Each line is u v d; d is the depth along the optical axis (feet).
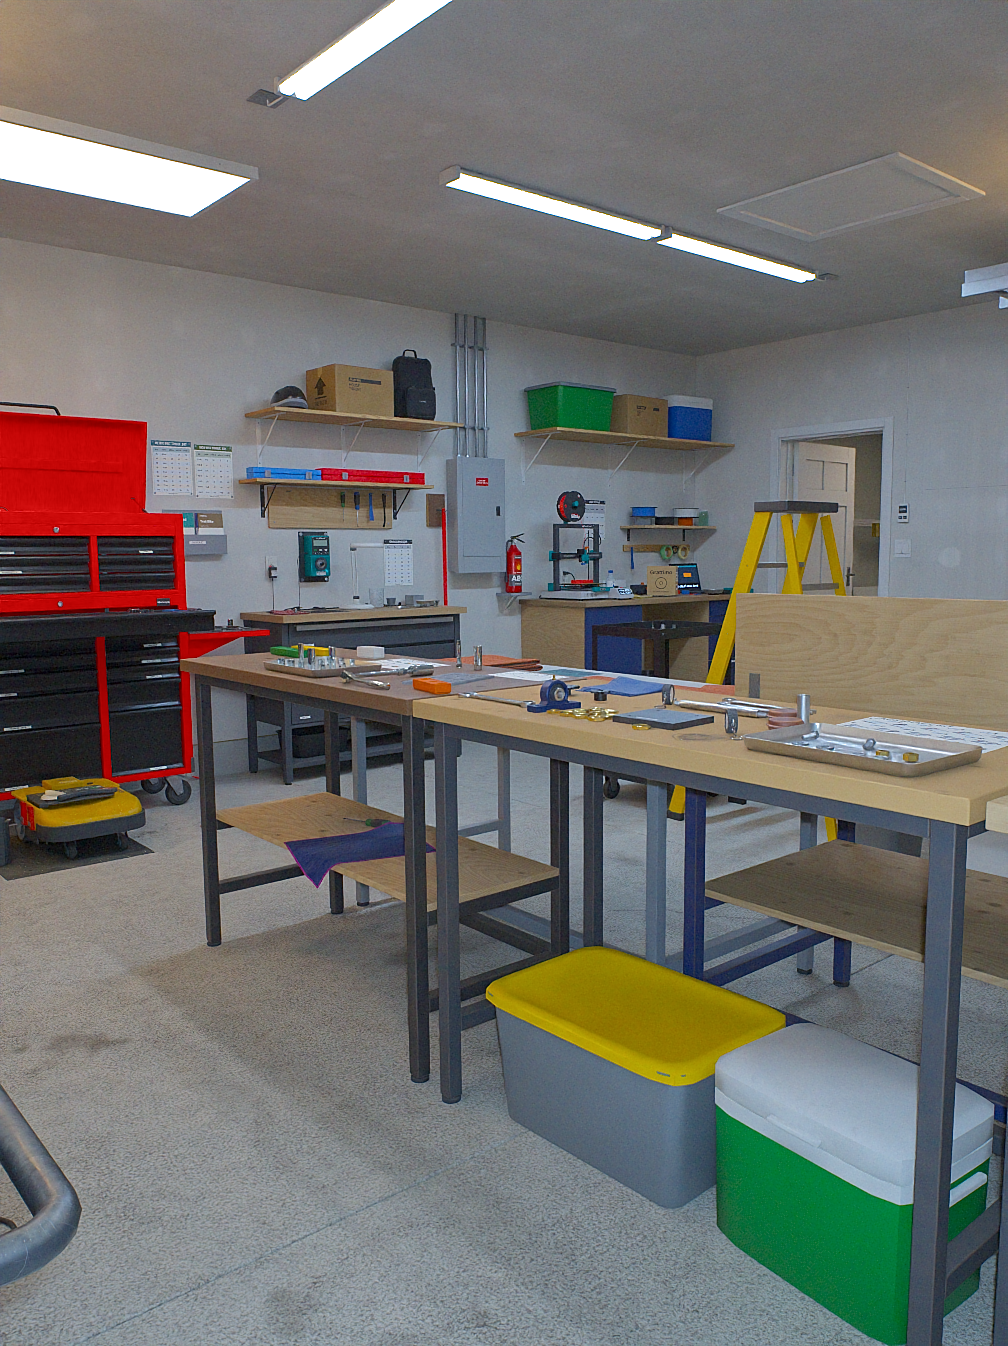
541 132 12.081
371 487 19.999
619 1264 5.798
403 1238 6.040
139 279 17.152
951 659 6.909
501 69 10.480
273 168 13.118
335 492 19.784
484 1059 8.194
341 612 18.456
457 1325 5.344
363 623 18.654
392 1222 6.187
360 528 20.280
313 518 19.528
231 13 9.315
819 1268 5.410
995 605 6.654
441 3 8.881
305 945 10.631
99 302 16.772
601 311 21.167
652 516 24.530
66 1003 9.275
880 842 13.021
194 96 11.009
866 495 31.692
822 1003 9.140
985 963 6.511
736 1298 5.517
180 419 17.798
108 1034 8.666
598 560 23.198
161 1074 7.989
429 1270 5.764
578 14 9.406
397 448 20.678
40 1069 8.072
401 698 7.393
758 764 5.053
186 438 17.894
